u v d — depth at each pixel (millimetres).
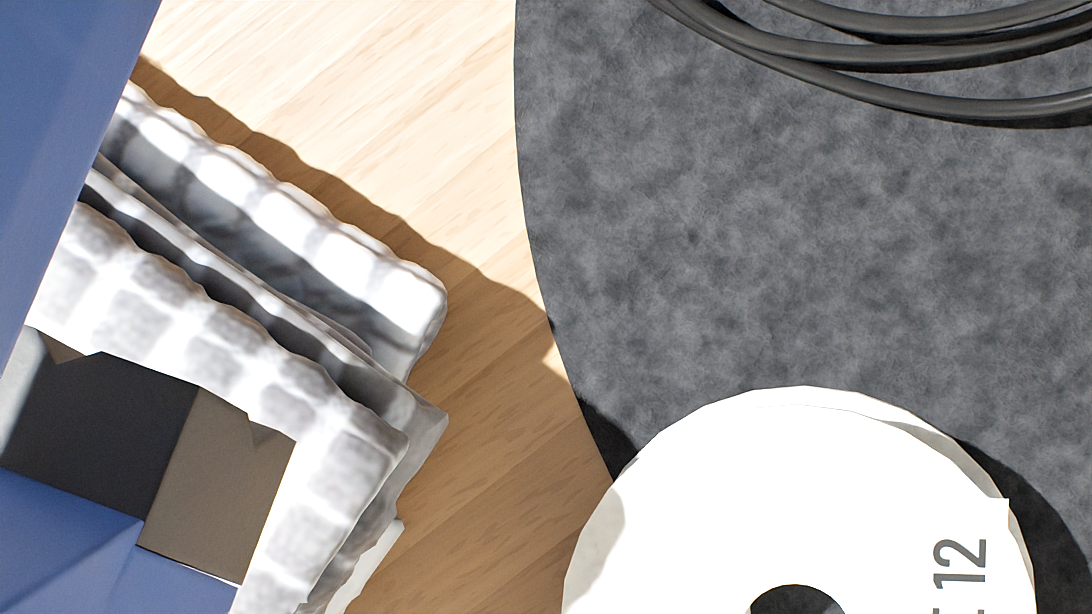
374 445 298
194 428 122
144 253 299
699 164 337
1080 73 325
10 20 80
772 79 333
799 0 319
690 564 336
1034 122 328
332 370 309
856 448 327
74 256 294
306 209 329
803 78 327
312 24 343
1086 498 339
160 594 124
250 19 344
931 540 328
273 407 295
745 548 334
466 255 347
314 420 296
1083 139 328
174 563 125
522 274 347
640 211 340
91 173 306
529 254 346
